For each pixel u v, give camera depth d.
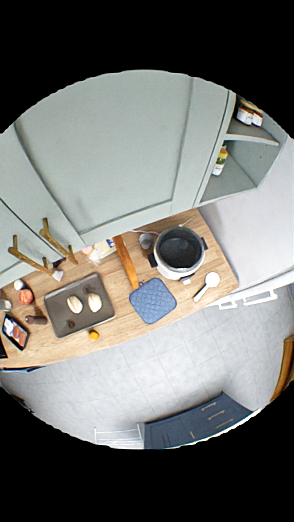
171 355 1.612
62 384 1.474
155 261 0.834
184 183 0.360
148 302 0.880
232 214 0.790
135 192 0.343
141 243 0.986
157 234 1.003
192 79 0.105
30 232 0.294
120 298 0.897
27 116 0.096
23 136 0.127
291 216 0.438
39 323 0.771
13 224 0.249
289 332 1.600
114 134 0.199
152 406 1.419
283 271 0.580
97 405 1.408
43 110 0.106
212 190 0.490
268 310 1.718
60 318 0.859
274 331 1.630
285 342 1.528
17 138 0.118
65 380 1.495
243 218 0.722
